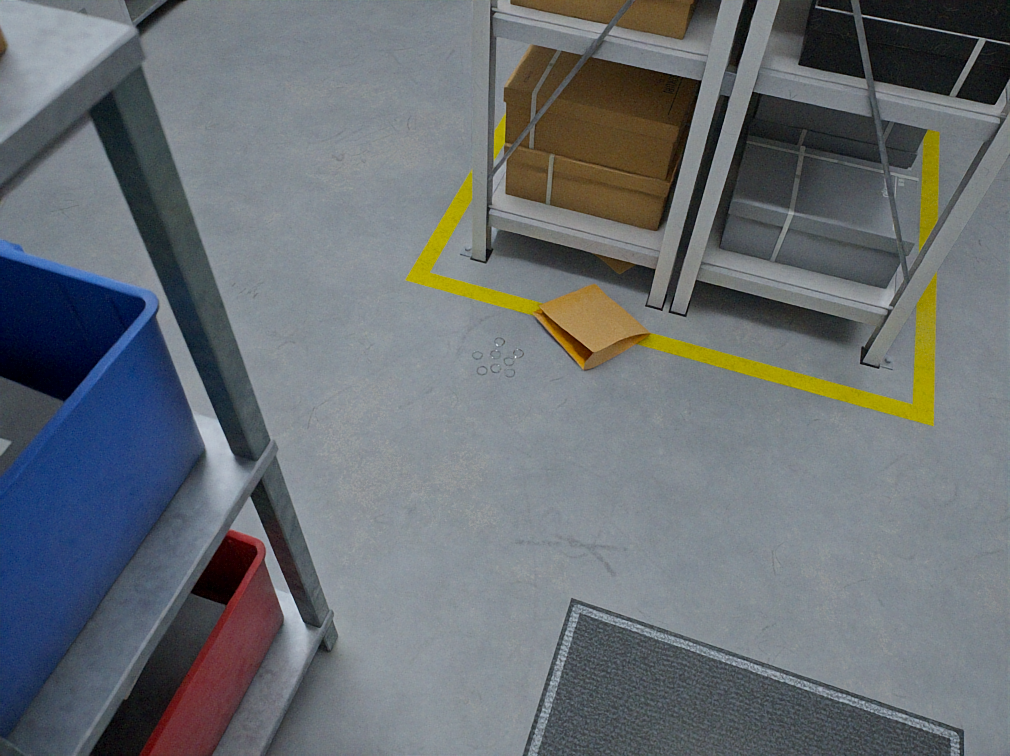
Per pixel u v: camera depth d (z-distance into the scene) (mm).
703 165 1846
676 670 1238
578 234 1652
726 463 1476
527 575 1329
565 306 1659
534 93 1513
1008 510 1436
